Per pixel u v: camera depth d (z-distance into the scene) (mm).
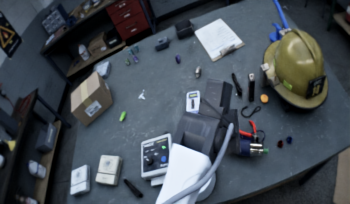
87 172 841
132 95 1053
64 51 3229
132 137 889
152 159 719
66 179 2006
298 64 517
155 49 1217
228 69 898
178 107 886
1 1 1742
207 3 2953
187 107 831
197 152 256
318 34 1773
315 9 2007
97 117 1069
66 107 2865
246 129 700
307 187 1099
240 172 622
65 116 2734
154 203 674
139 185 738
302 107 547
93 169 868
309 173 957
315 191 1053
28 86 2202
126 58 1203
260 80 750
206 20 1196
